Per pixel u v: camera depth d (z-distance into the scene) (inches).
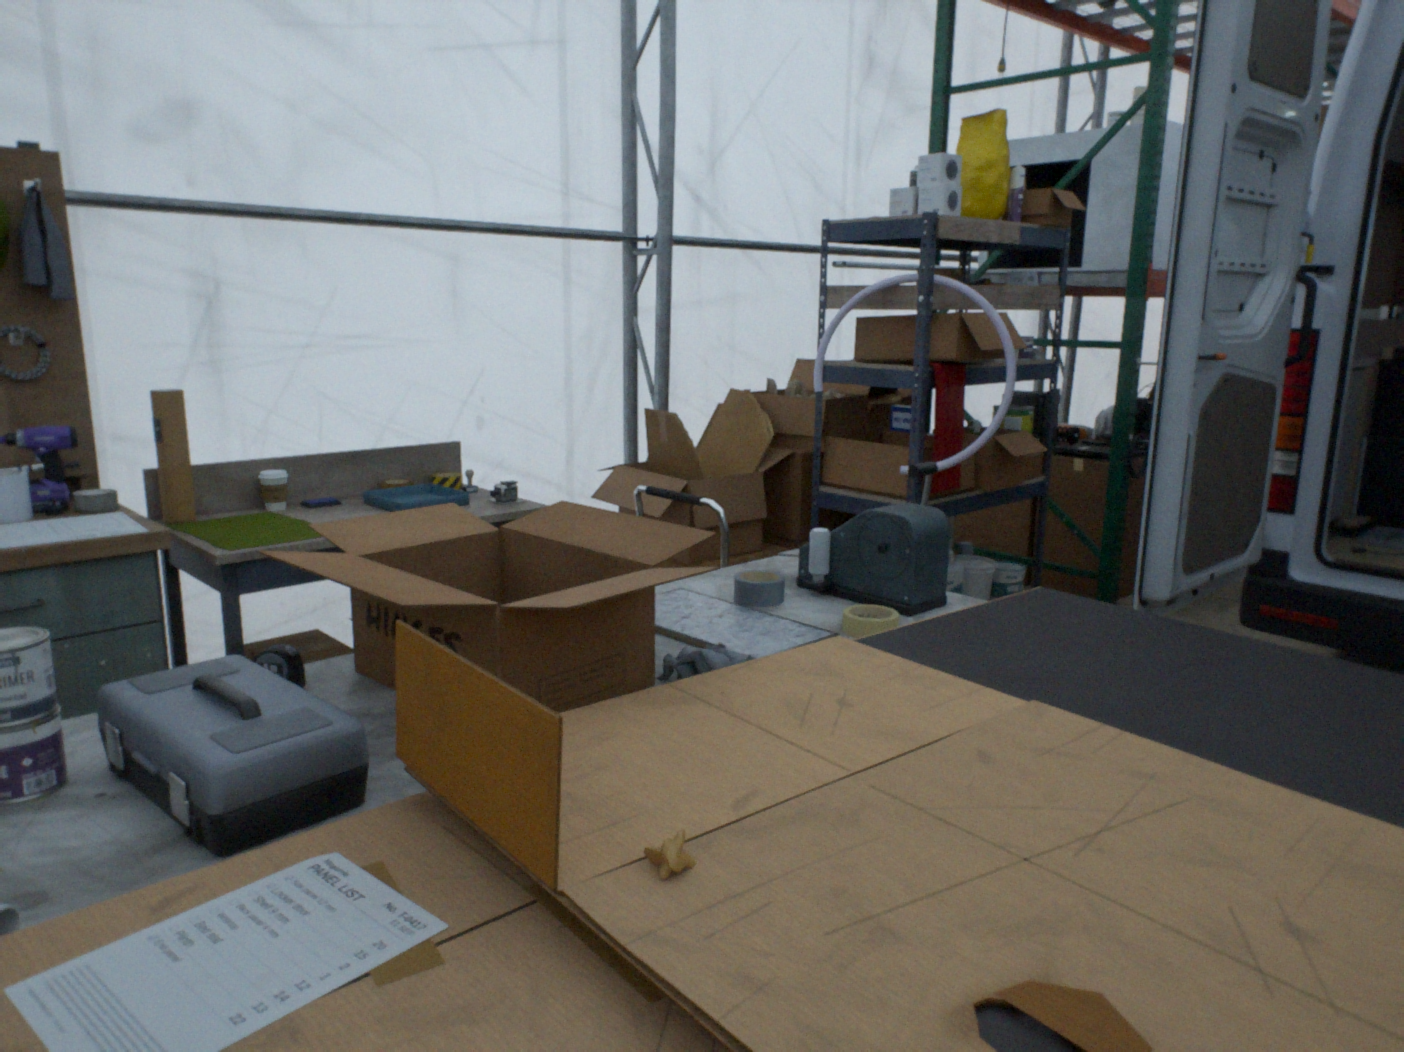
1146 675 59.87
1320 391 138.31
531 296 174.24
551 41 169.08
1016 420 169.53
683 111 189.99
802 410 168.54
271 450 148.95
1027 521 215.89
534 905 39.60
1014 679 58.93
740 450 169.31
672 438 164.10
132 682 52.58
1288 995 32.02
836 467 160.95
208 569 115.14
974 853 39.78
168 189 134.72
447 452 151.26
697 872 38.20
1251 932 35.14
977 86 205.88
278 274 145.59
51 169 113.12
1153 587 116.99
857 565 82.72
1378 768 48.32
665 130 172.39
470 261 165.39
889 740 49.91
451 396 166.88
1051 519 212.49
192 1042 32.34
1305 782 46.75
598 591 55.23
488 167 164.97
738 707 53.74
